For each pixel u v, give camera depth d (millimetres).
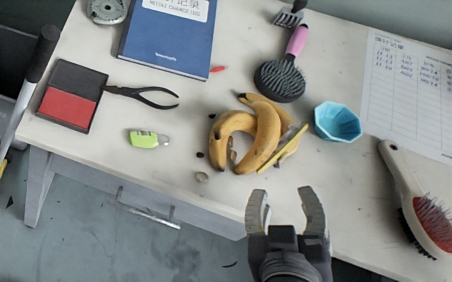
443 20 927
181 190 759
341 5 986
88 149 793
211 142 788
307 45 943
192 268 1413
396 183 782
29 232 1452
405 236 732
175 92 866
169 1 976
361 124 844
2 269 1388
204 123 831
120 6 960
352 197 765
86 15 963
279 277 522
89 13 946
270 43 942
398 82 901
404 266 706
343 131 822
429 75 913
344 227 736
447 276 701
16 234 1447
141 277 1393
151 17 949
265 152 739
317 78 898
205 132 821
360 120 848
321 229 571
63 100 829
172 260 1424
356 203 759
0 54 1518
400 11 946
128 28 930
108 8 964
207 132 821
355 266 1438
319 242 550
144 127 821
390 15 962
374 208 756
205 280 1396
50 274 1386
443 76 913
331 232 731
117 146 798
